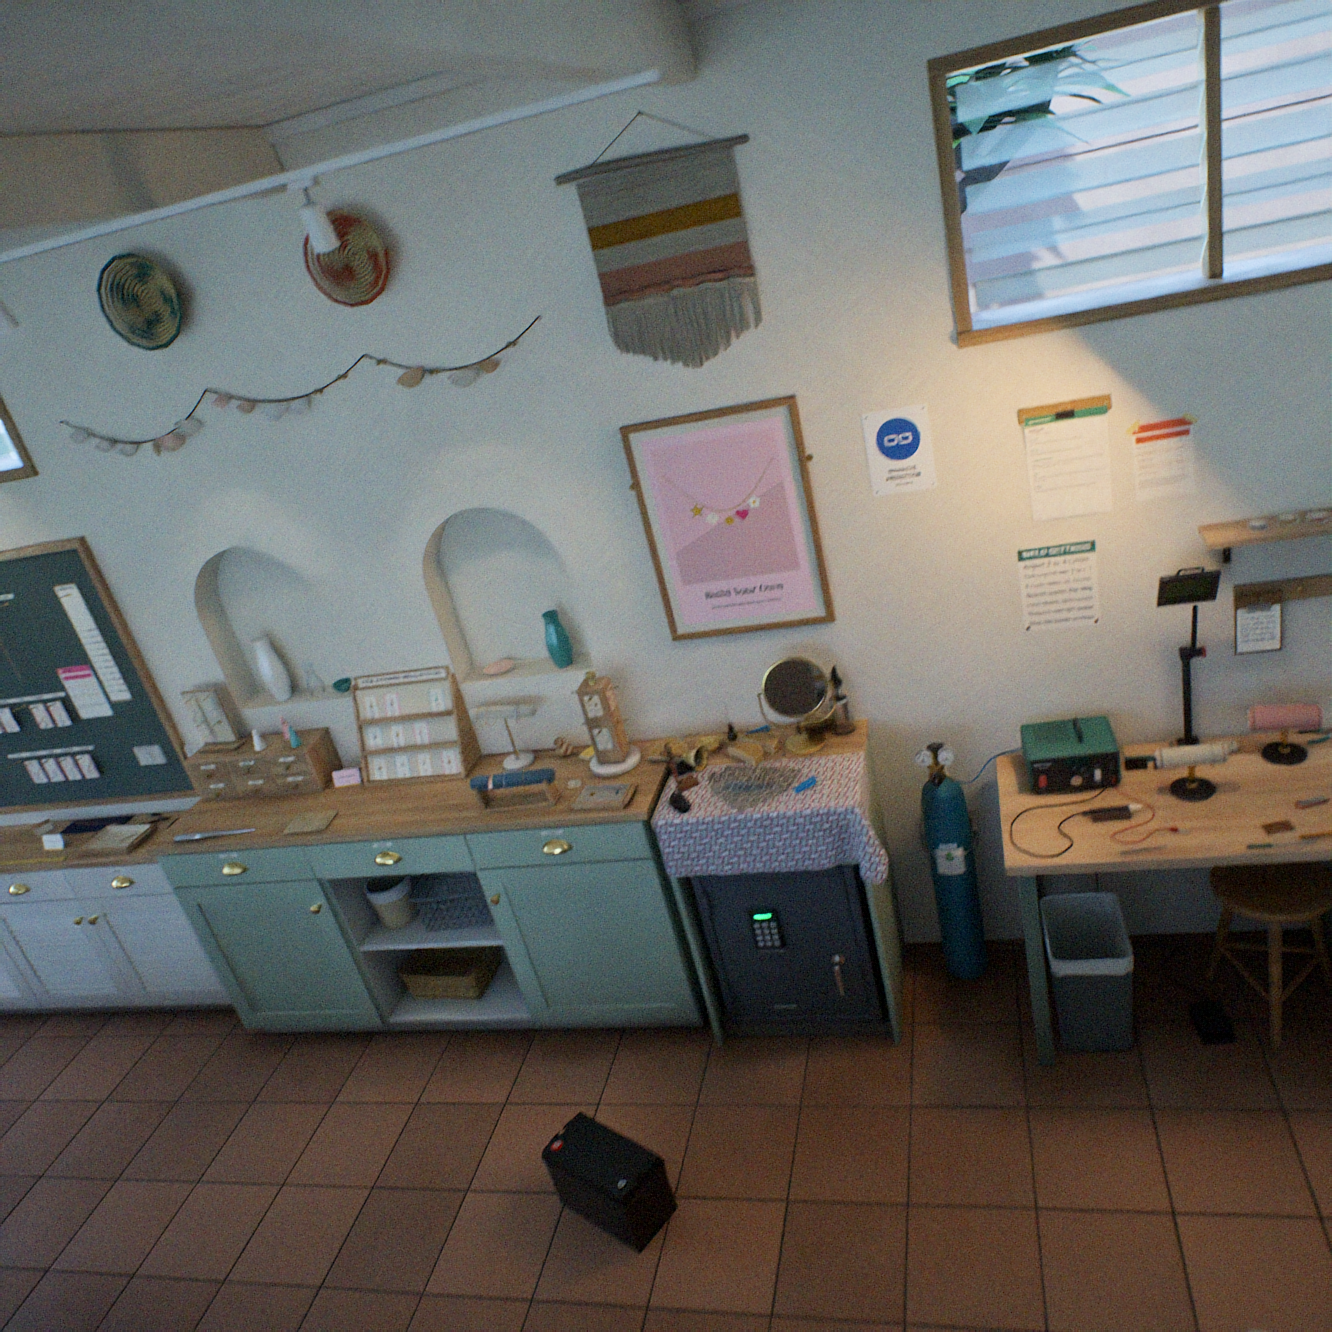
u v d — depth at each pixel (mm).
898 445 3011
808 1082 3351
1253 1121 2890
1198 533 2956
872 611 3260
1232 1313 2469
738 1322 2712
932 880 3495
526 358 3117
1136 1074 3107
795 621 3303
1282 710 2963
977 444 2967
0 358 3476
